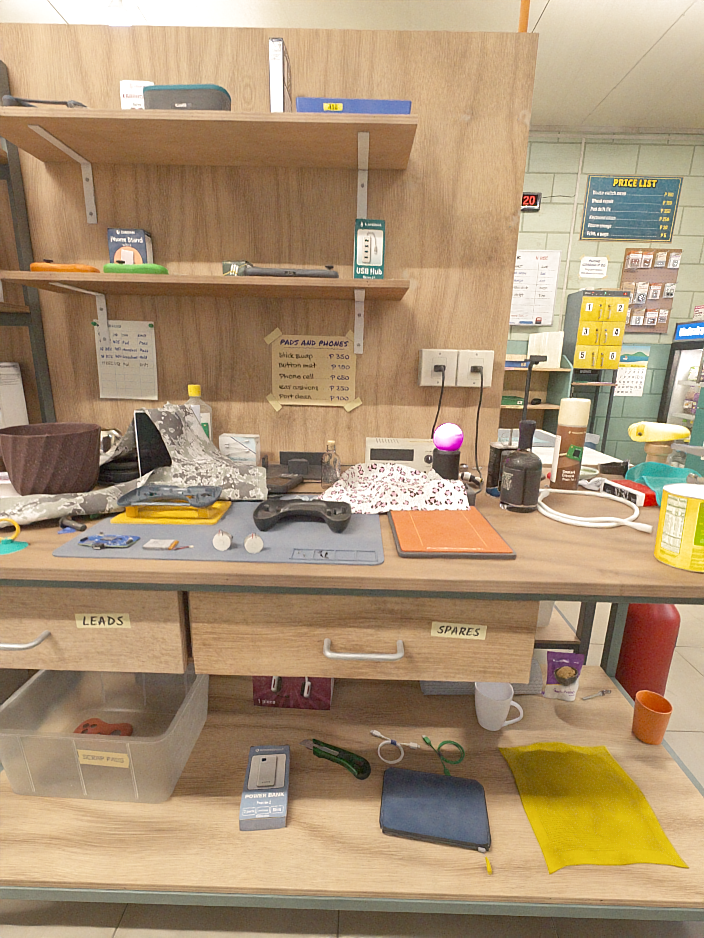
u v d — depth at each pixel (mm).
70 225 1044
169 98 854
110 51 960
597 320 3302
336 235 1042
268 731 1033
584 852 790
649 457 964
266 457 1056
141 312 1089
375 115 809
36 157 987
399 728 1050
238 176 1015
